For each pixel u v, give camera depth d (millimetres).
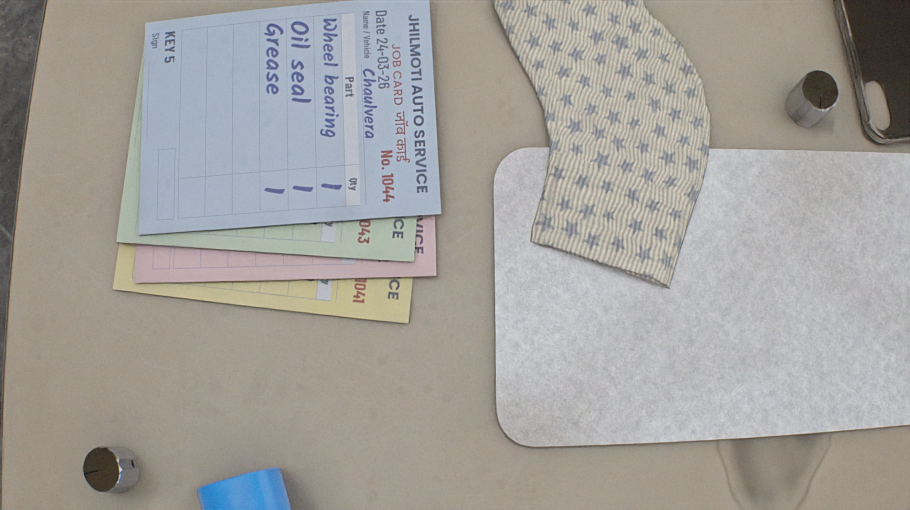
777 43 472
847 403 435
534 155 457
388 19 465
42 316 446
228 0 476
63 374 441
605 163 449
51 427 436
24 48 1428
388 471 433
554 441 432
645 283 446
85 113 465
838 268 447
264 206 448
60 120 465
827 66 470
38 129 464
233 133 456
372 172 452
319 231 448
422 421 438
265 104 458
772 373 438
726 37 473
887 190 454
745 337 441
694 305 444
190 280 445
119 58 471
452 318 446
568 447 436
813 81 441
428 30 465
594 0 471
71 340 444
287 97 459
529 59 466
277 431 437
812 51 472
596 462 434
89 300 447
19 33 1433
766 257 448
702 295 445
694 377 438
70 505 429
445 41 471
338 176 451
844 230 451
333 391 440
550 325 442
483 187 458
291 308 445
